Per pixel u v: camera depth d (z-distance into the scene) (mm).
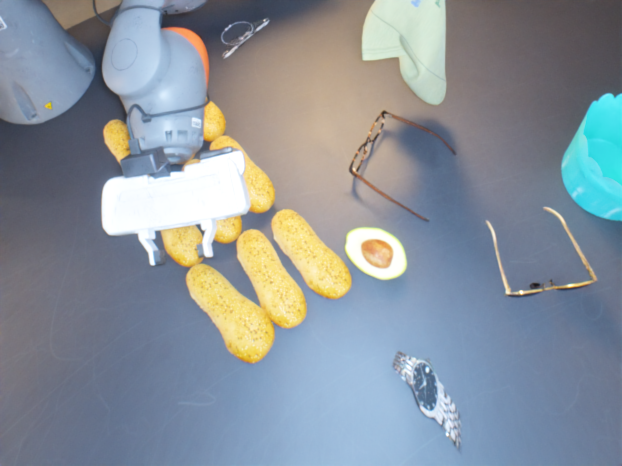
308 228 598
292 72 880
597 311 534
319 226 640
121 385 495
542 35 957
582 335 517
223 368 491
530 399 481
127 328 524
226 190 515
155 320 526
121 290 553
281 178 702
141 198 510
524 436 468
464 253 599
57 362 518
